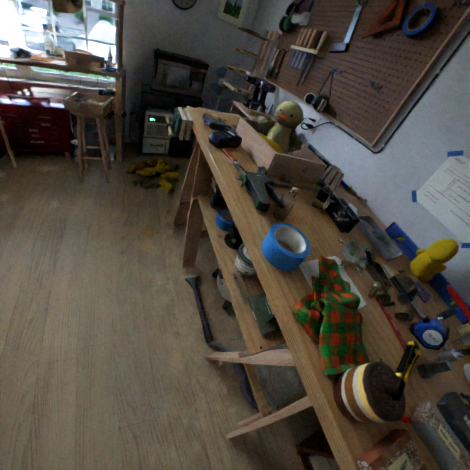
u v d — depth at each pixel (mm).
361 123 856
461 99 519
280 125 799
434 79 576
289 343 359
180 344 1031
